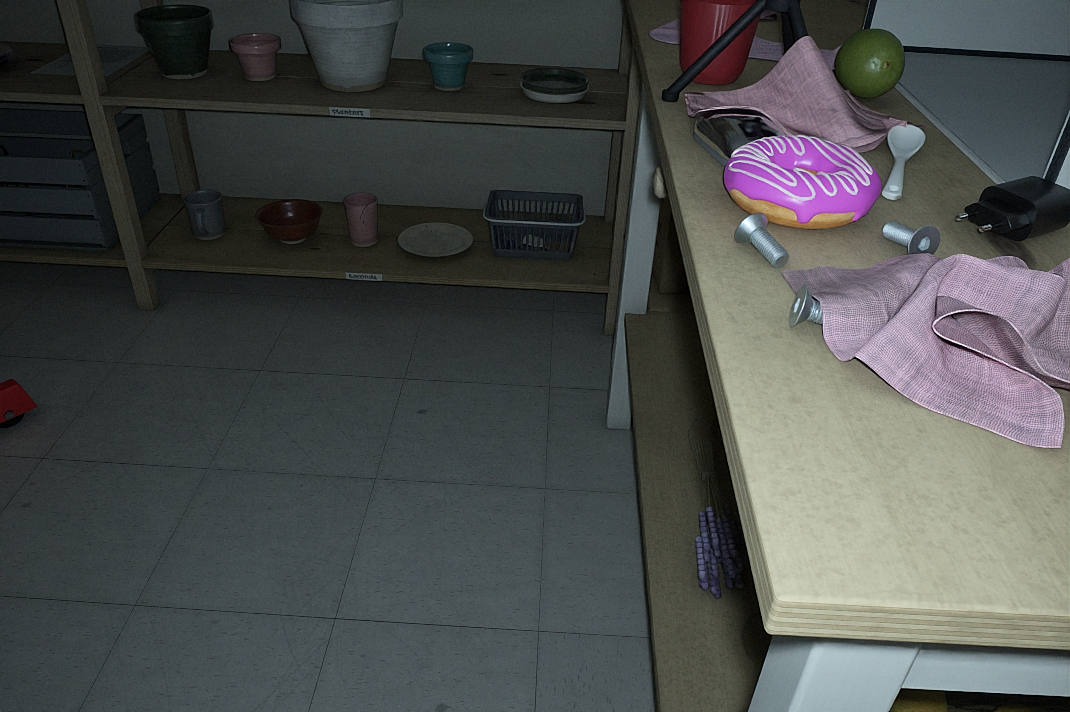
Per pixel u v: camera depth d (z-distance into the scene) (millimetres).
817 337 441
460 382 1736
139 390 1673
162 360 1761
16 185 1958
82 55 1590
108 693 1123
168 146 2081
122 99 1636
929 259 482
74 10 1542
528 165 2069
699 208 571
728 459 384
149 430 1573
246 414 1624
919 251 515
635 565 1346
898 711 802
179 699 1120
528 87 1696
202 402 1649
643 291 1448
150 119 2043
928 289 424
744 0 750
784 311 462
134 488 1445
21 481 1448
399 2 1646
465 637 1221
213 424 1595
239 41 1747
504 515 1427
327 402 1664
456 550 1358
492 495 1466
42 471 1471
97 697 1117
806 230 549
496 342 1864
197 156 2093
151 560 1316
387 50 1688
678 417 1236
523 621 1248
